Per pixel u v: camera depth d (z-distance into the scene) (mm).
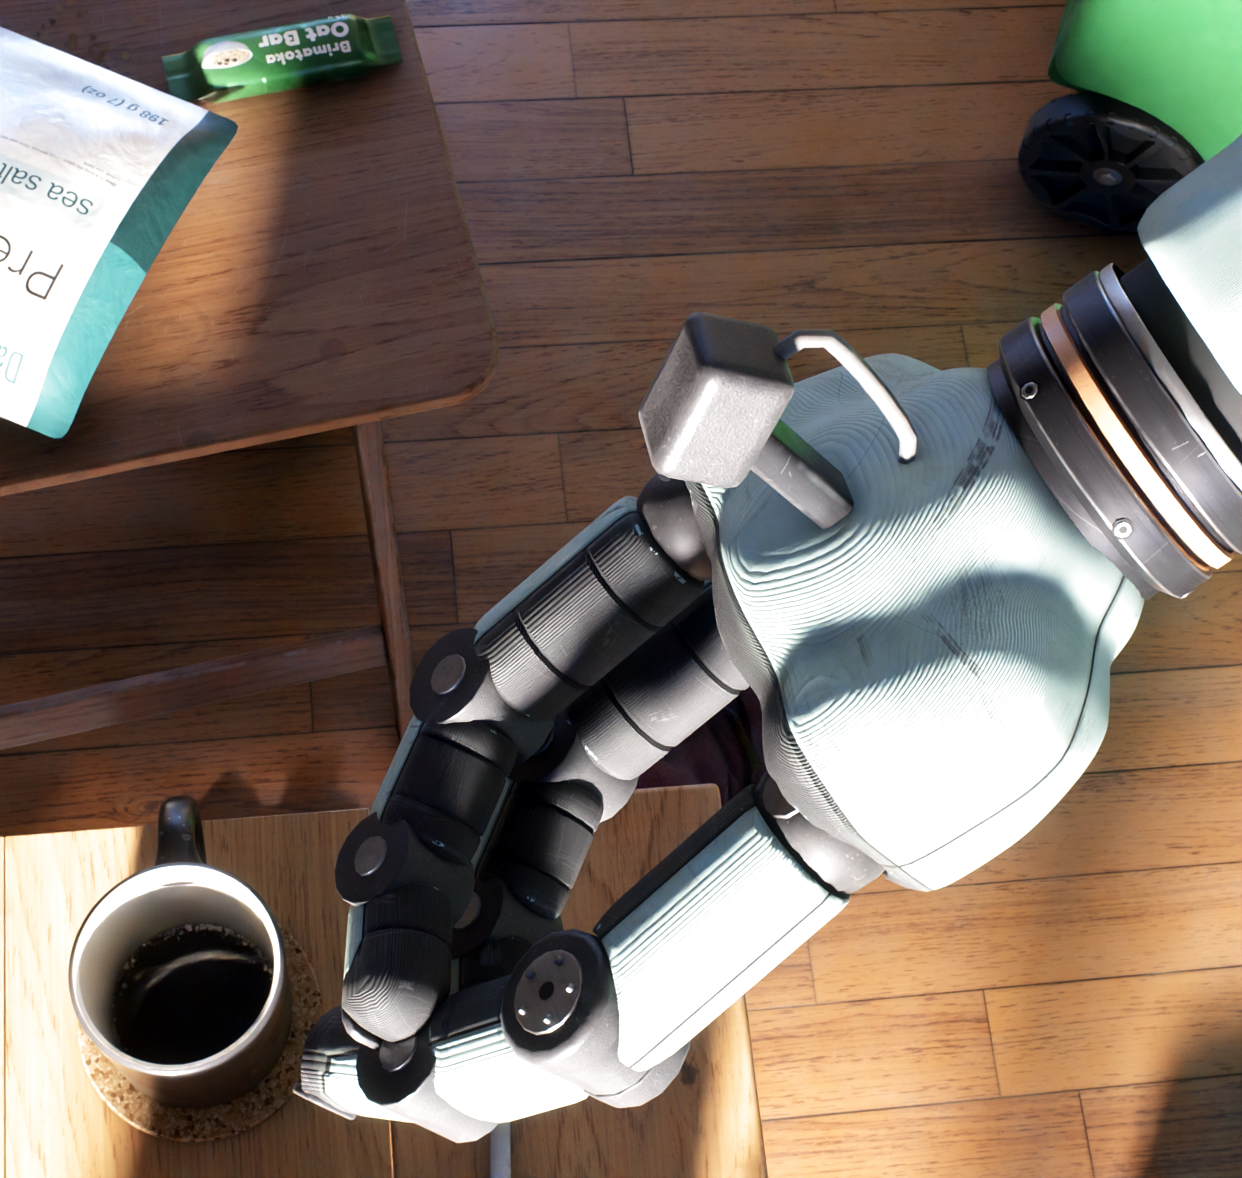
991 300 1928
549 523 1809
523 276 1895
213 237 1129
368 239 1137
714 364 362
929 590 390
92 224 1077
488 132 1947
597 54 1989
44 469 1072
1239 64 1716
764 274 1917
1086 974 1706
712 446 372
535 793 475
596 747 474
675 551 444
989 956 1704
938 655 384
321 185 1147
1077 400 389
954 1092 1662
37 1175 873
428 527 1798
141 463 1085
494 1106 430
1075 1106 1666
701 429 369
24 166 1081
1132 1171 1651
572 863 476
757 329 374
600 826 948
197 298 1115
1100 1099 1670
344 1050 449
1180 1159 1658
